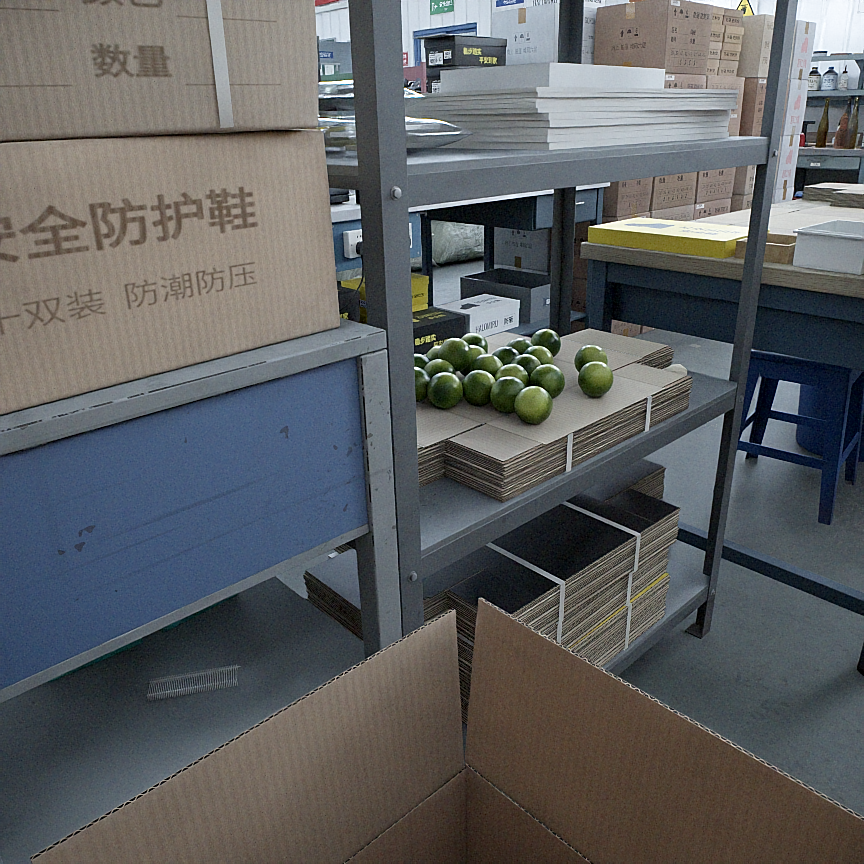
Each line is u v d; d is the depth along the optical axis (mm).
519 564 1232
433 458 1067
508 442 1053
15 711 860
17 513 555
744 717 1422
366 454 778
